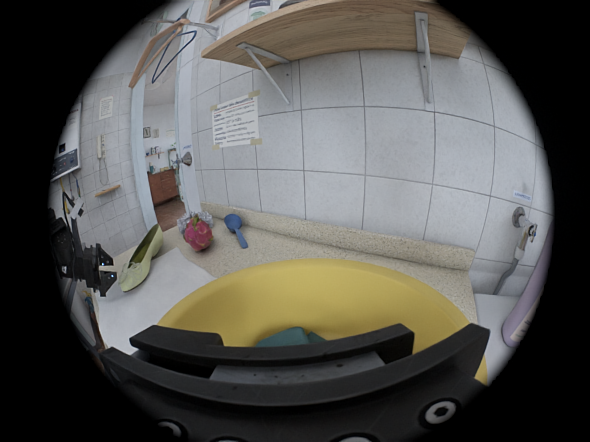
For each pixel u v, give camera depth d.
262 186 0.570
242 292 0.215
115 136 1.035
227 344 0.193
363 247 0.442
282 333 0.220
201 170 0.700
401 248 0.395
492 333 0.174
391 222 0.420
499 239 0.279
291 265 0.236
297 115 0.441
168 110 3.707
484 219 0.295
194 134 0.658
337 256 0.441
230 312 0.204
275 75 0.424
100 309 0.213
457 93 0.242
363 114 0.368
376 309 0.211
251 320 0.220
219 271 0.397
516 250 0.216
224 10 0.369
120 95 0.918
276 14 0.179
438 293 0.162
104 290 0.214
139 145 1.245
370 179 0.413
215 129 0.590
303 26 0.217
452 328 0.122
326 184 0.470
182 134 0.703
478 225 0.307
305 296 0.239
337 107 0.389
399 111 0.328
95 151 0.880
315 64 0.368
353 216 0.463
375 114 0.356
